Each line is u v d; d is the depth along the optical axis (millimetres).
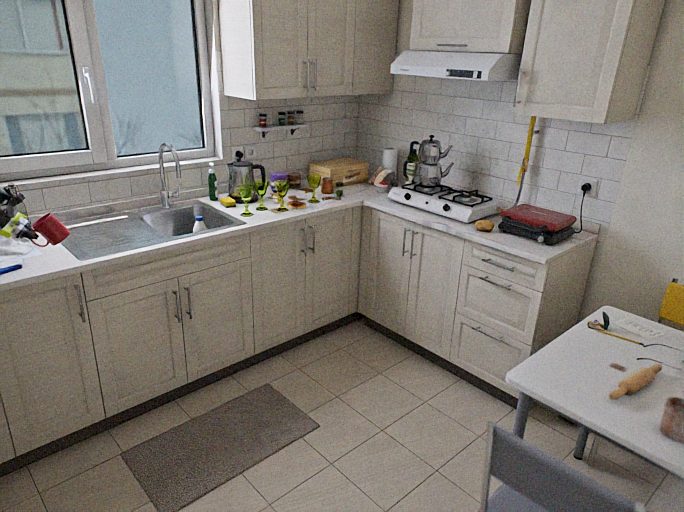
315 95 2936
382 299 3165
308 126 3265
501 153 2884
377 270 3146
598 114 2166
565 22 2181
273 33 2640
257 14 2549
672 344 1915
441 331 2872
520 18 2371
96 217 2574
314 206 2879
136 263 2237
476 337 2691
